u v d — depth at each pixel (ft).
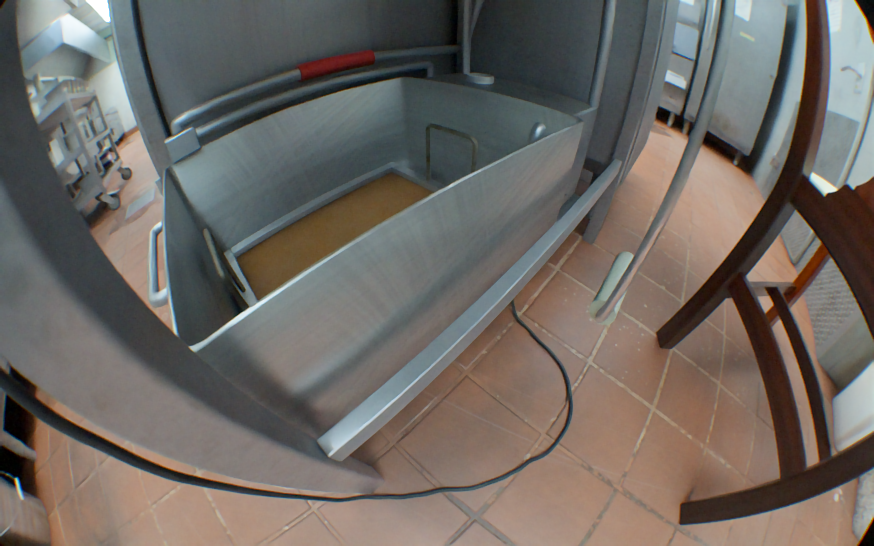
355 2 1.220
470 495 1.023
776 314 1.276
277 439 0.332
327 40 1.288
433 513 0.971
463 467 1.114
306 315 0.466
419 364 0.683
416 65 1.553
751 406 1.008
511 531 0.893
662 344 1.431
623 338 1.525
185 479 0.274
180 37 0.692
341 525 0.913
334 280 0.477
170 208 0.690
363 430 0.580
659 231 0.425
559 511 0.928
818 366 0.912
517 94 1.311
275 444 0.317
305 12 1.077
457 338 0.731
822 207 0.357
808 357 0.645
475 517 0.955
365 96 1.494
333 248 1.364
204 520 0.786
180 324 0.365
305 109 1.282
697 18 3.231
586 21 1.159
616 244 2.114
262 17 0.937
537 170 0.877
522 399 1.329
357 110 1.516
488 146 1.480
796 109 1.695
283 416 0.556
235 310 1.050
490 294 0.826
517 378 1.408
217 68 0.950
